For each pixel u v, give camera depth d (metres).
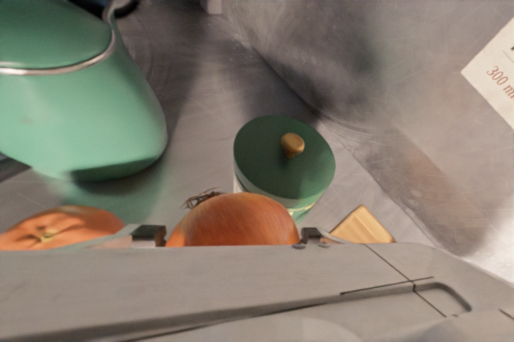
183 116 0.268
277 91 0.354
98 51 0.143
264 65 0.368
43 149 0.158
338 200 0.308
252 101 0.323
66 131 0.153
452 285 0.082
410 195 0.325
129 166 0.204
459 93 0.213
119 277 0.056
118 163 0.192
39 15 0.127
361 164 0.356
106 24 0.152
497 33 0.175
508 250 0.273
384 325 0.059
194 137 0.262
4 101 0.131
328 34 0.267
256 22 0.340
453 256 0.102
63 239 0.141
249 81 0.338
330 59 0.292
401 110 0.258
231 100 0.308
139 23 0.301
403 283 0.077
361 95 0.291
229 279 0.063
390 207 0.344
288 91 0.365
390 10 0.213
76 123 0.153
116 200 0.203
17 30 0.120
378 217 0.325
